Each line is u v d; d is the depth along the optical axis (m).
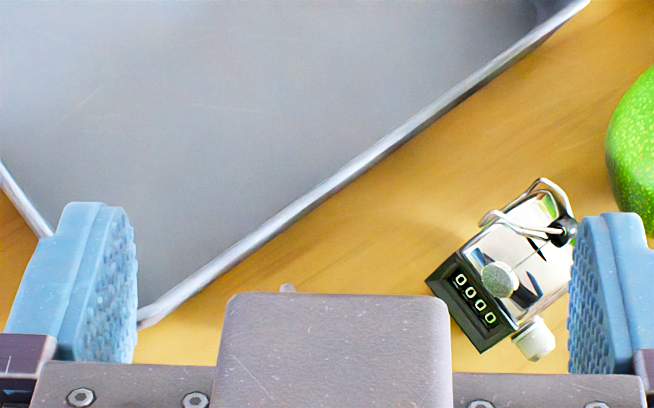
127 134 0.383
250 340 0.179
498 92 0.409
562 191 0.361
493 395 0.200
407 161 0.397
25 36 0.387
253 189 0.384
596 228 0.246
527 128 0.407
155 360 0.369
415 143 0.400
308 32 0.400
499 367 0.383
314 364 0.175
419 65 0.403
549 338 0.355
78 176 0.377
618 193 0.369
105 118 0.383
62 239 0.245
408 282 0.387
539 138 0.406
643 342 0.218
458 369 0.381
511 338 0.358
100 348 0.241
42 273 0.236
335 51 0.400
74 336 0.224
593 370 0.234
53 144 0.378
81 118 0.382
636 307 0.226
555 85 0.412
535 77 0.412
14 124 0.378
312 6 0.403
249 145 0.387
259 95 0.392
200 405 0.199
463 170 0.399
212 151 0.385
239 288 0.379
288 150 0.389
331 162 0.389
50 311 0.227
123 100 0.385
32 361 0.216
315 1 0.404
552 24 0.379
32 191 0.374
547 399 0.199
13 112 0.379
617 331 0.222
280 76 0.395
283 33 0.399
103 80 0.386
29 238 0.374
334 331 0.180
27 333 0.222
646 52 0.421
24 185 0.374
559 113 0.410
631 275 0.233
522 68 0.412
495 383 0.202
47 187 0.375
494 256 0.349
